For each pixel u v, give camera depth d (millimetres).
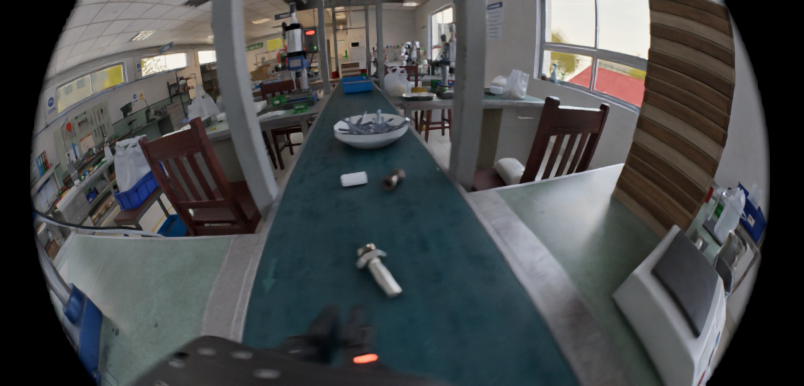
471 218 372
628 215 327
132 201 637
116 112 1936
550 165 662
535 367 150
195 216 805
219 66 270
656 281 128
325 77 1572
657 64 198
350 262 298
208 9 2557
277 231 349
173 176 598
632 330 135
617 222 317
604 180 456
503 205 396
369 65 2855
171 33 2532
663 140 231
